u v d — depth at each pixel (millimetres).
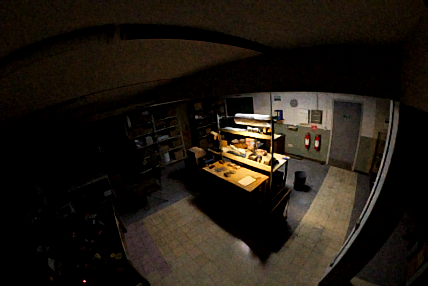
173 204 3538
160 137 5330
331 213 2300
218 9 410
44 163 6506
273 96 4883
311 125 4106
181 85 2372
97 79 1006
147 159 4596
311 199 2852
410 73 209
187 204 3488
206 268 1907
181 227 2809
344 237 1692
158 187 3536
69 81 748
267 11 414
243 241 2304
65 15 190
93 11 242
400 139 458
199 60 1232
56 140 5906
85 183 3306
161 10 364
